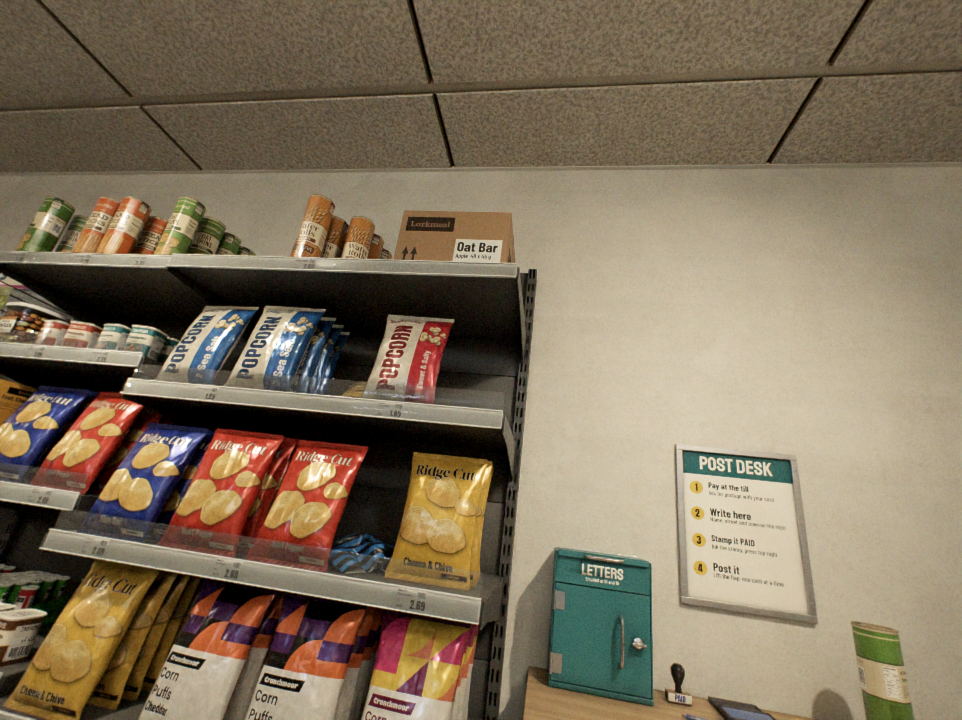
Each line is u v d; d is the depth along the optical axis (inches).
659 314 57.80
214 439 42.17
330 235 52.08
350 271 43.89
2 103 70.70
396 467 53.27
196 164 78.30
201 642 34.34
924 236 56.70
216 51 57.17
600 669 39.91
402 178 72.92
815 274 56.85
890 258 56.25
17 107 71.13
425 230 49.72
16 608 44.17
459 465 40.77
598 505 50.27
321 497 37.22
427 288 46.05
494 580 42.91
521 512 51.14
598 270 61.47
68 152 79.16
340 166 74.13
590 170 68.12
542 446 53.59
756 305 56.42
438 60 54.64
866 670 35.59
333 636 33.82
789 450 49.62
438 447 53.46
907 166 60.55
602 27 48.75
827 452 49.01
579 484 51.39
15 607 44.21
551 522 50.29
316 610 35.10
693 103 55.86
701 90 54.12
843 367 52.12
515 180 69.45
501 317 50.54
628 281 60.19
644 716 36.15
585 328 58.52
